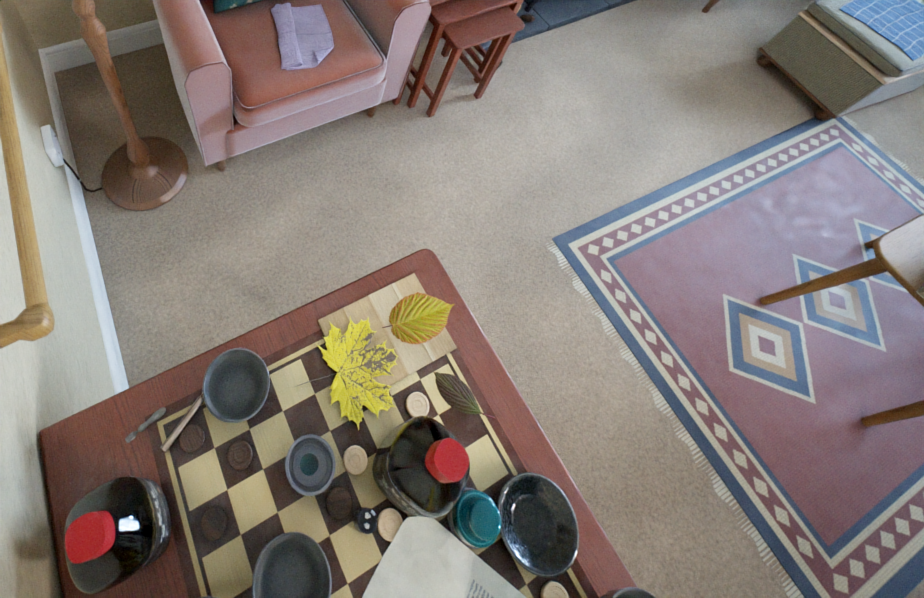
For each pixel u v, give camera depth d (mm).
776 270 1737
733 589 1240
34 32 1818
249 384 743
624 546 1271
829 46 2048
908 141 2134
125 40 2006
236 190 1746
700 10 2521
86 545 475
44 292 578
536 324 1569
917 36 1958
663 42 2363
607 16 2436
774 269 1738
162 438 713
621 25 2407
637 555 1263
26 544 582
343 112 1748
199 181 1754
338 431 736
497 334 1542
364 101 1756
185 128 1873
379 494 697
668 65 2277
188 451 700
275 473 701
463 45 1667
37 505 642
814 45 2094
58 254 1169
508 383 792
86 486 676
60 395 864
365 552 661
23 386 722
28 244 602
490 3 1701
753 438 1432
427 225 1730
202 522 657
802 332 1620
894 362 1589
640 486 1347
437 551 659
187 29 1336
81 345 1105
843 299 1696
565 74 2192
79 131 1829
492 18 1755
